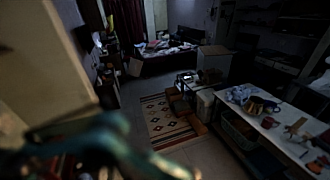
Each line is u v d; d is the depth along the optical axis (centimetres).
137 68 371.7
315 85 164.5
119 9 571.0
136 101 288.6
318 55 184.3
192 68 411.9
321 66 196.9
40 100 74.7
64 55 66.8
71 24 200.3
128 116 250.2
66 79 73.2
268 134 113.0
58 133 90.1
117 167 21.7
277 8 249.6
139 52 446.0
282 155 103.2
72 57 70.2
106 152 25.8
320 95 156.3
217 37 355.5
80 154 26.8
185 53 406.5
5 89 66.4
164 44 469.6
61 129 89.2
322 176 84.3
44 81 70.2
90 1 273.6
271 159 148.8
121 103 286.6
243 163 149.8
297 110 133.6
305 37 218.5
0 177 39.6
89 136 25.0
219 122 200.6
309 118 124.0
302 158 94.4
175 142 194.8
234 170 157.2
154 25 645.0
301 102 239.3
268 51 277.5
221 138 195.0
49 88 72.8
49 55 64.7
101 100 31.4
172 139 199.5
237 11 333.6
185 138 199.3
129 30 627.9
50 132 87.7
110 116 29.8
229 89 174.1
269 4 279.7
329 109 226.5
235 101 148.6
